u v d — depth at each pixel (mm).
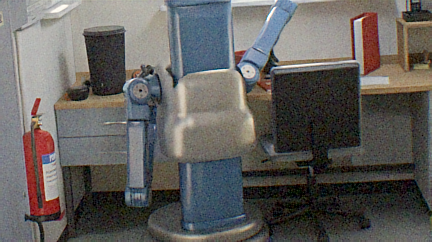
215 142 4046
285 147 4512
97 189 5532
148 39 5375
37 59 4618
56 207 4082
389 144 5179
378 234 4604
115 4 5389
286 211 5090
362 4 5125
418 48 5092
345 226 4766
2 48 2374
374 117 5179
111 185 5513
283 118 4486
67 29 5347
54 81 4944
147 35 5373
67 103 4875
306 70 4441
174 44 4074
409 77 4722
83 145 4894
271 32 4496
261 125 5306
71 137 4906
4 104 2357
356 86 4440
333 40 5177
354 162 5228
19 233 2408
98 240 4925
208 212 4137
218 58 4085
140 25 5375
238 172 4156
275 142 4542
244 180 5360
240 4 5157
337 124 4479
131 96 4249
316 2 5172
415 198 5068
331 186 5260
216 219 4145
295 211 4766
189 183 4123
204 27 4062
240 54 5052
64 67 5204
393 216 4831
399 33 4989
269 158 4595
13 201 2375
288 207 4927
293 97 4464
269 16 4559
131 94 4248
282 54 5240
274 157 4575
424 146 4716
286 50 5233
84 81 5322
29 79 4440
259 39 4459
